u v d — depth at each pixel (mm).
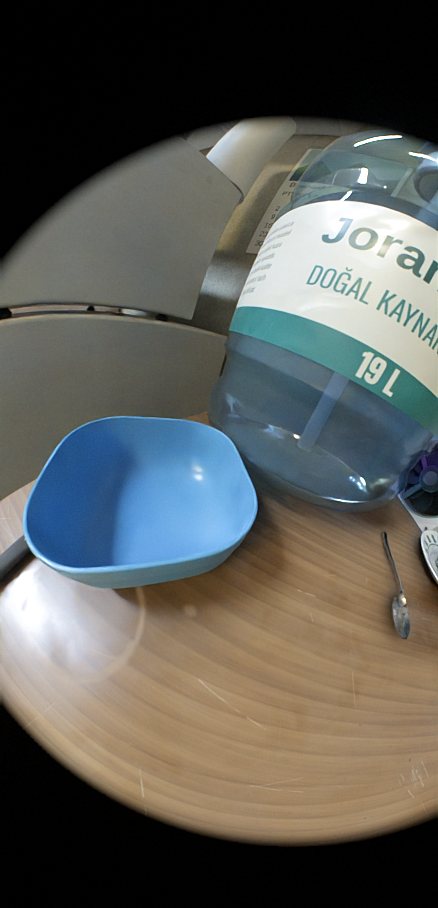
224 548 60
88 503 70
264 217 177
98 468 83
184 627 65
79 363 112
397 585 136
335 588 115
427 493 246
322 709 54
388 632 99
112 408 184
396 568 140
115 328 126
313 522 157
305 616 93
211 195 80
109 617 50
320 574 120
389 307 63
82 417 147
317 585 112
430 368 77
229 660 62
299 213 50
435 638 103
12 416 64
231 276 269
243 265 251
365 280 59
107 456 88
